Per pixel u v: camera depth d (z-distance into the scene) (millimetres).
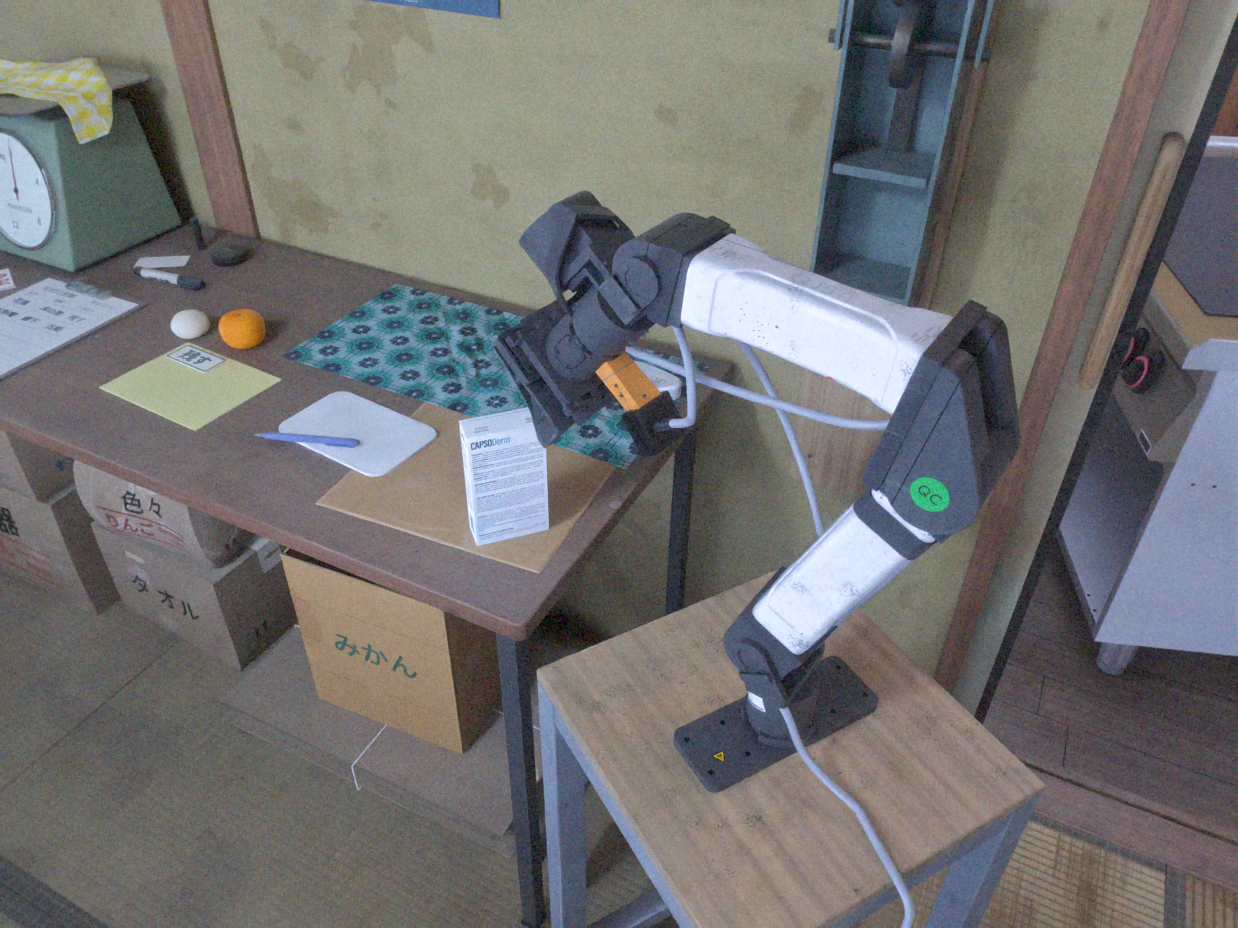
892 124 1084
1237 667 1869
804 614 765
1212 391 1446
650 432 782
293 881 1486
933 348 575
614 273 689
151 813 1578
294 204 1660
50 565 1890
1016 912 1461
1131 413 1610
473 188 1462
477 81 1357
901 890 762
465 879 1492
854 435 1356
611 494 1138
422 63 1384
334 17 1412
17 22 1740
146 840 1538
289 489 1137
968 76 1022
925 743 879
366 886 1481
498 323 1480
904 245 1169
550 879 1170
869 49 1067
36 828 1553
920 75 1043
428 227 1546
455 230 1523
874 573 702
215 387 1316
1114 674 1845
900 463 616
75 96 1495
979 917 977
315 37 1447
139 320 1473
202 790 1614
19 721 1724
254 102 1576
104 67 1640
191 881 1483
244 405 1284
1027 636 1928
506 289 1540
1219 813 1606
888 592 1510
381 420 1252
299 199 1648
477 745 1613
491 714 1666
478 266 1541
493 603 988
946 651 1512
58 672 1818
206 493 1129
